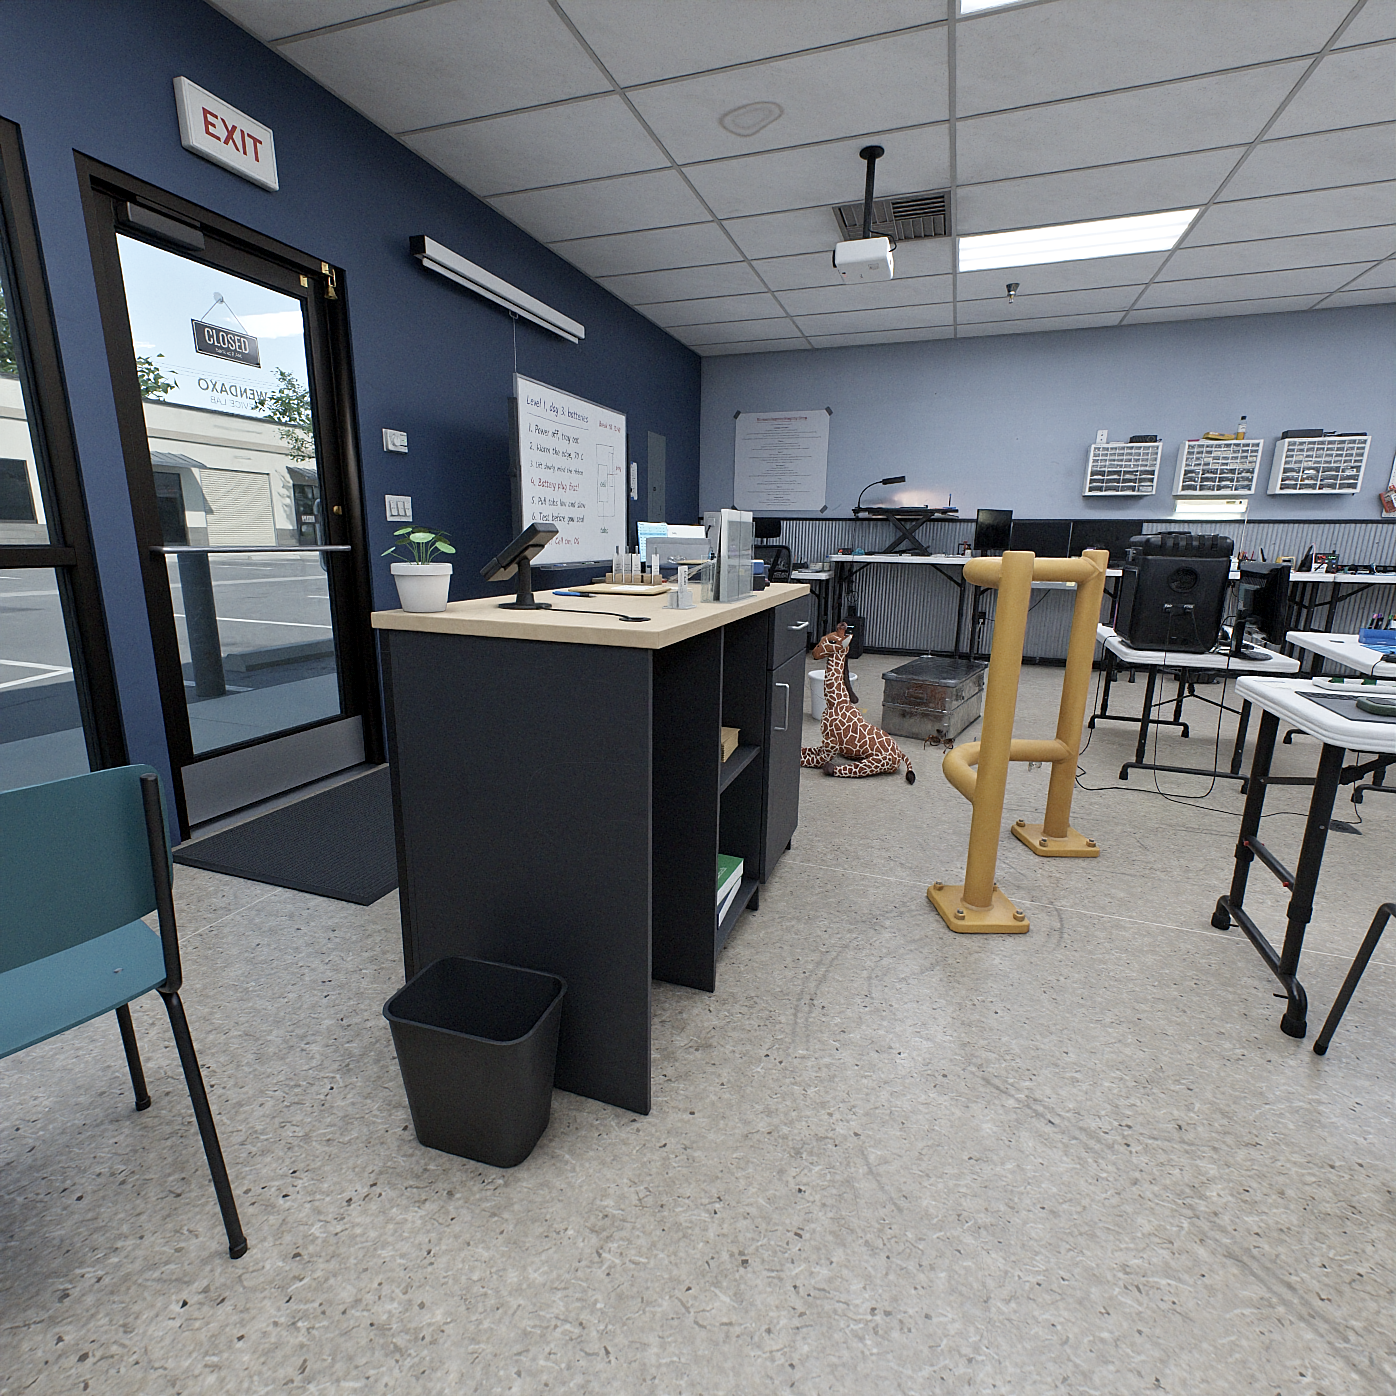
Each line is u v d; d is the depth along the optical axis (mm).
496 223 3879
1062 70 2668
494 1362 985
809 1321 1041
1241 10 2377
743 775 2077
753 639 1986
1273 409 5560
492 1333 1020
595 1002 1379
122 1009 1326
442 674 1350
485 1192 1231
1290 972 1702
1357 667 3100
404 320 3317
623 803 1271
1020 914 2063
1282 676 5617
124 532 2291
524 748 1320
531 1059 1233
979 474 6320
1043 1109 1429
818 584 6964
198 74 2398
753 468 6969
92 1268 1107
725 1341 1014
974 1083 1492
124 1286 1081
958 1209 1215
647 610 1492
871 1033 1633
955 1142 1347
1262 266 4538
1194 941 2038
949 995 1774
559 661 1258
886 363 6398
